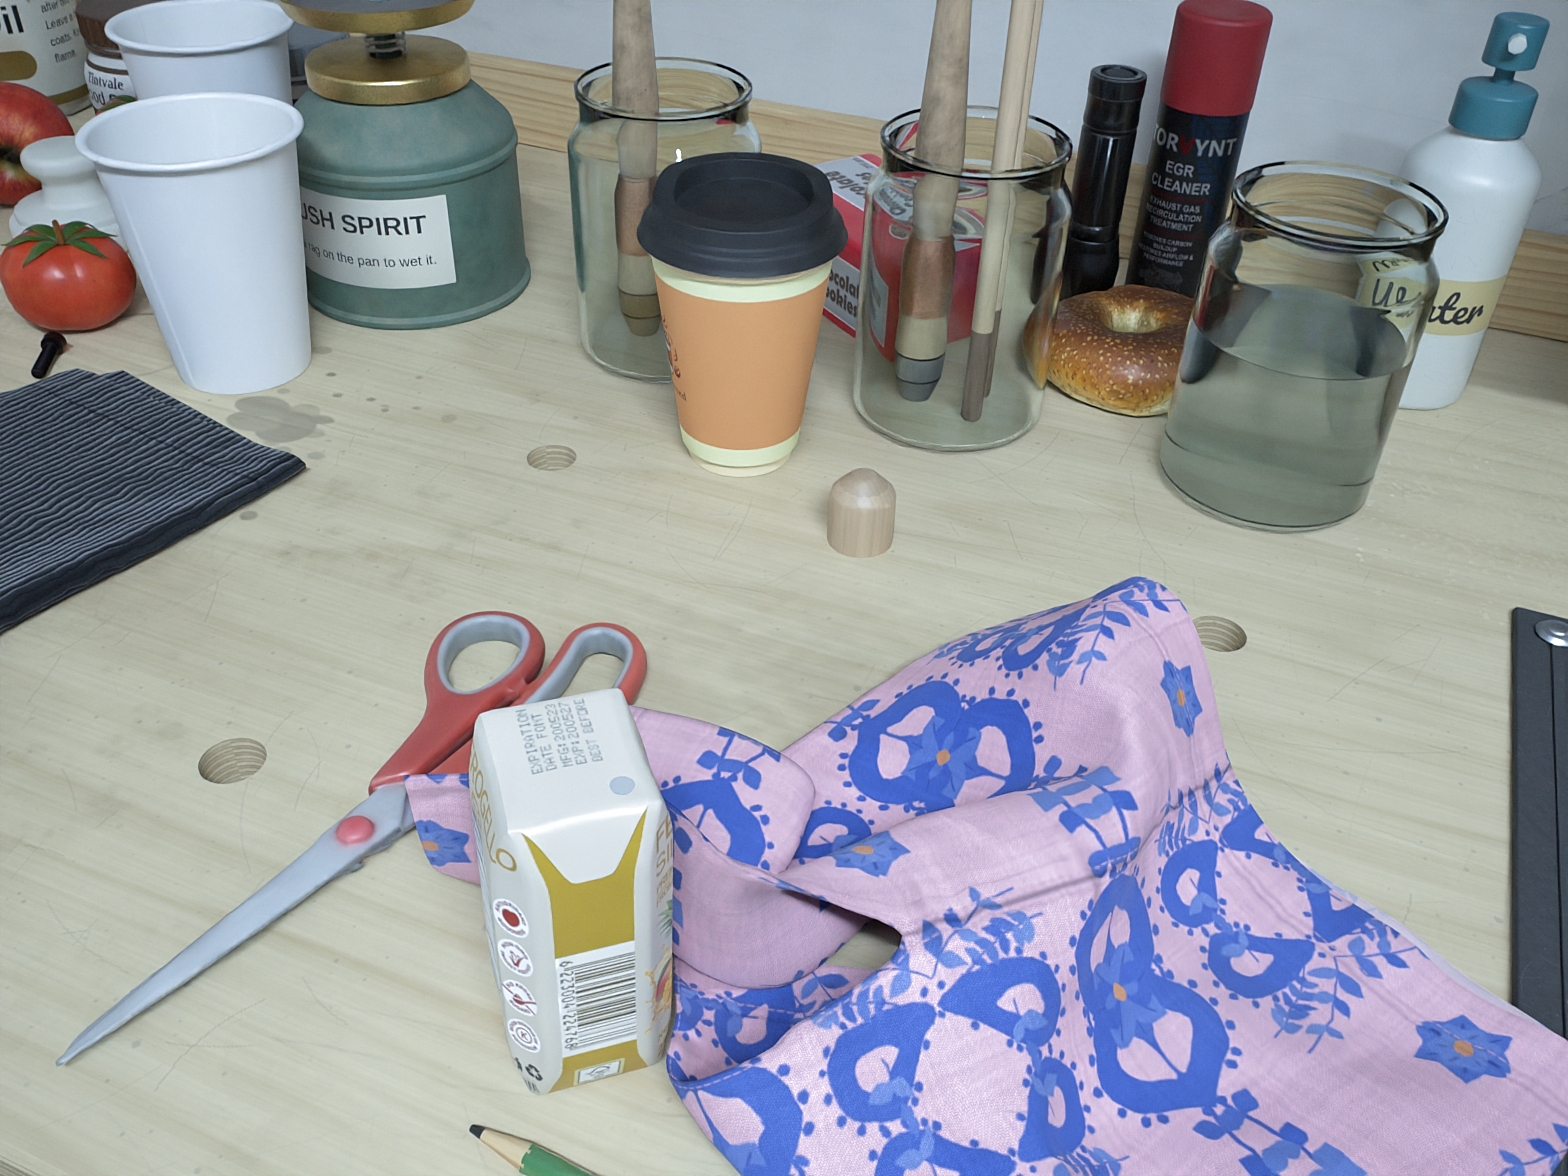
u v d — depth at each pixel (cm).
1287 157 72.1
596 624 48.4
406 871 40.9
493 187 66.6
